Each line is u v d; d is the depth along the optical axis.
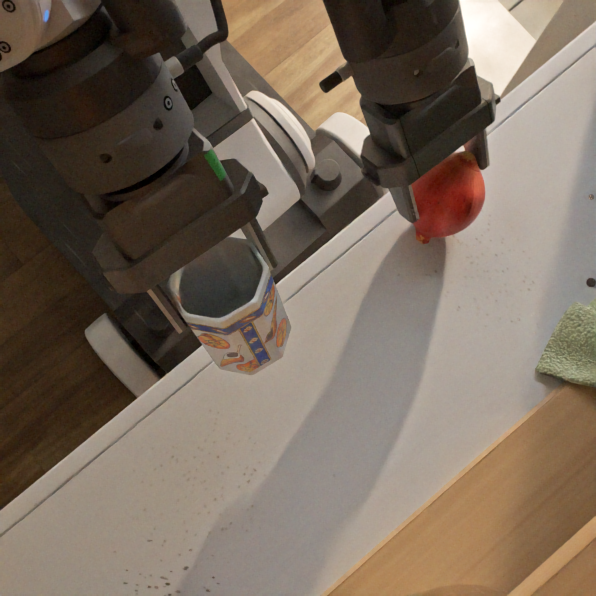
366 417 0.675
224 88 0.695
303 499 0.664
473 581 0.636
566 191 0.705
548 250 0.697
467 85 0.564
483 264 0.695
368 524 0.661
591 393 0.659
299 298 0.691
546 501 0.645
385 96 0.532
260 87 1.247
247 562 0.657
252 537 0.660
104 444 0.673
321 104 1.421
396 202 0.645
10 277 1.373
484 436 0.672
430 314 0.688
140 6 0.366
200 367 0.683
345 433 0.673
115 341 1.160
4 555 0.658
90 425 1.334
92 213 0.448
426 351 0.683
